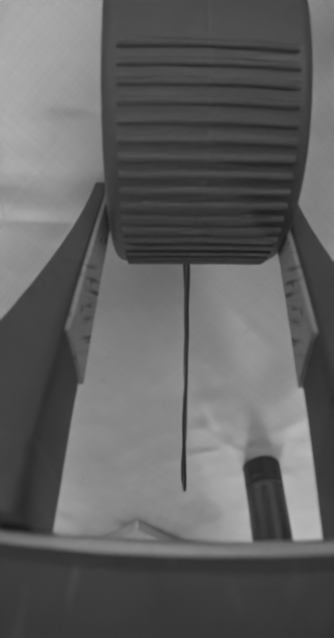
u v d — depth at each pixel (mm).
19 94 160
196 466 300
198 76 87
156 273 210
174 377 250
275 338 234
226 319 226
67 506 331
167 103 88
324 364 83
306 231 112
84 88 160
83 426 274
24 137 171
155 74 87
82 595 50
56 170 179
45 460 77
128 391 256
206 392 257
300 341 98
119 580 52
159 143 93
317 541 66
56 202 188
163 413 267
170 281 213
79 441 283
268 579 51
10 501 65
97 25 147
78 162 178
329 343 85
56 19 145
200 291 216
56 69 156
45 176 181
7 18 144
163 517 341
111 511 335
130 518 341
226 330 230
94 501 326
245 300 220
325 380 82
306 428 279
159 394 258
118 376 249
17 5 141
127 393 257
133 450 288
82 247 109
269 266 208
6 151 174
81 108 165
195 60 86
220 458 295
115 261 206
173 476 307
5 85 158
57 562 53
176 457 293
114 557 55
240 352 239
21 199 187
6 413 75
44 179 182
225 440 284
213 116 90
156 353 239
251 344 236
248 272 210
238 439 283
